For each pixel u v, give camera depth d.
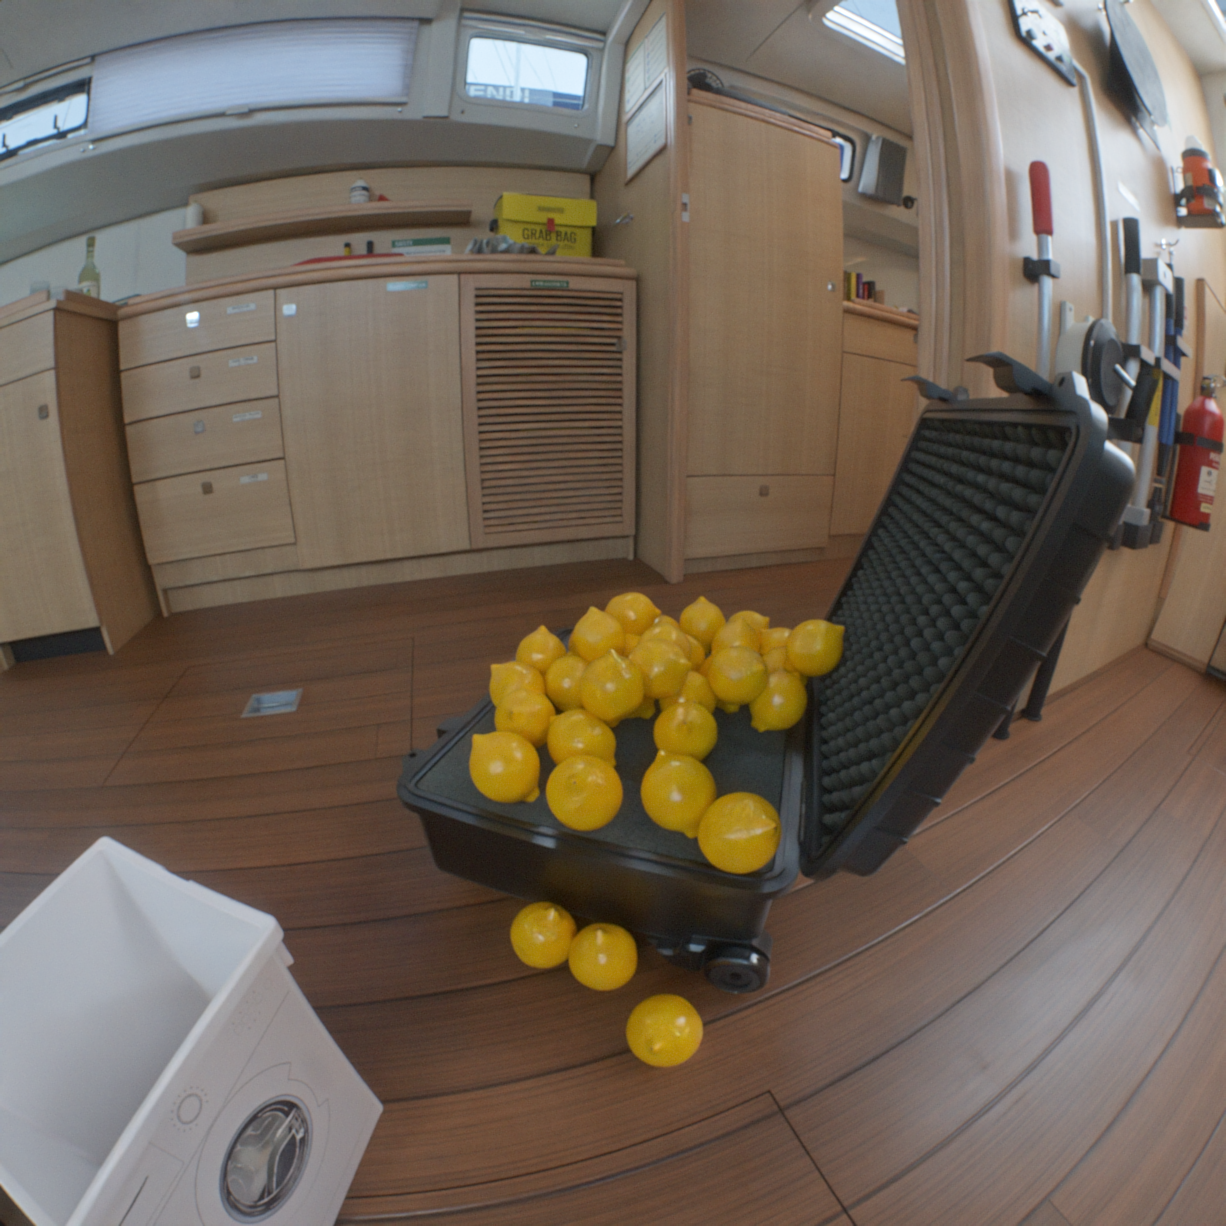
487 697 0.616
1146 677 0.883
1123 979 0.315
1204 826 0.460
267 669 0.968
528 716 0.490
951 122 0.428
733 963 0.382
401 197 1.434
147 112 0.749
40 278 1.024
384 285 1.163
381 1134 0.259
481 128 1.274
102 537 0.972
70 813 0.498
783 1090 0.308
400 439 1.325
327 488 1.297
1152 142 0.509
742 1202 0.224
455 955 0.435
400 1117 0.276
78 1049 0.149
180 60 0.695
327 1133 0.208
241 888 0.467
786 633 0.640
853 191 1.737
